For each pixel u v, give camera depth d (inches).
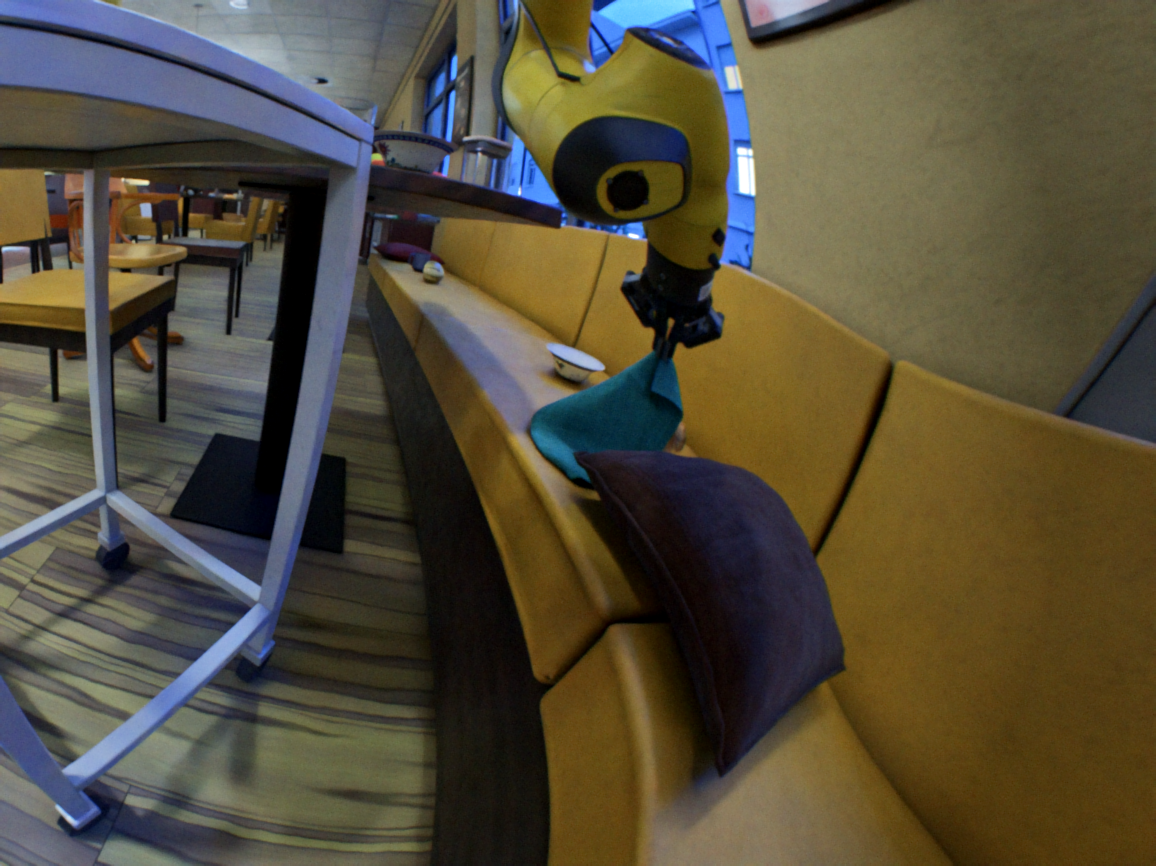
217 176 23.70
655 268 8.85
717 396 15.17
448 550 24.94
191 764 19.13
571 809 5.21
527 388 23.80
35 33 4.06
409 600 30.24
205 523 37.59
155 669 24.76
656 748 3.88
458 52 88.03
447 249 91.92
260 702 22.93
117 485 41.38
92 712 21.53
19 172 40.52
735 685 2.55
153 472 44.47
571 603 10.30
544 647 10.92
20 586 29.62
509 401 21.59
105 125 11.99
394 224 125.20
